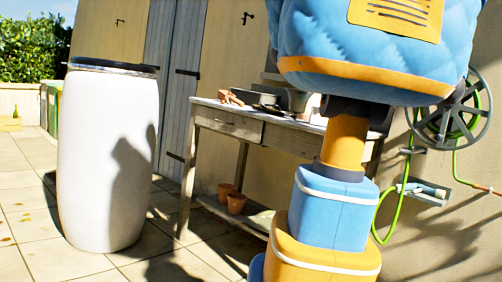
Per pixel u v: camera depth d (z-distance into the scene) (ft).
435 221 4.848
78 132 4.670
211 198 6.510
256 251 6.312
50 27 13.798
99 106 4.624
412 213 5.085
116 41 11.227
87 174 4.803
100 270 4.847
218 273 5.386
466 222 4.521
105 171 4.861
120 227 5.255
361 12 1.839
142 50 10.077
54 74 15.025
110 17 11.547
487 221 4.295
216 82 7.920
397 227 5.253
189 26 8.506
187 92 8.699
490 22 4.096
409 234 5.126
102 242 5.190
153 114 5.293
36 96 13.082
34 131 12.360
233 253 6.099
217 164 8.051
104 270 4.883
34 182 7.513
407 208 5.136
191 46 8.491
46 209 6.342
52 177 8.034
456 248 4.621
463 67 1.973
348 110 2.364
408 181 5.093
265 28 6.840
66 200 4.954
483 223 4.337
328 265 2.324
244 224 5.567
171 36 8.983
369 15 1.841
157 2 9.462
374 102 2.345
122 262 5.192
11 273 4.128
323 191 2.346
